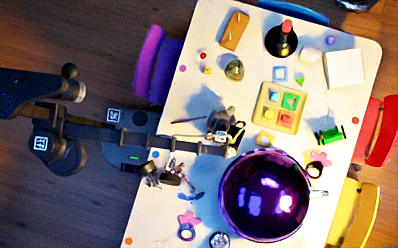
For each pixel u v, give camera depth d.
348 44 2.173
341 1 2.688
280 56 2.173
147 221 2.193
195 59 2.217
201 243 2.172
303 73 2.180
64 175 1.782
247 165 2.004
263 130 2.179
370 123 2.407
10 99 1.428
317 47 2.182
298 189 1.982
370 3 2.653
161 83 2.489
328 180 2.148
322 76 2.174
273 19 2.202
